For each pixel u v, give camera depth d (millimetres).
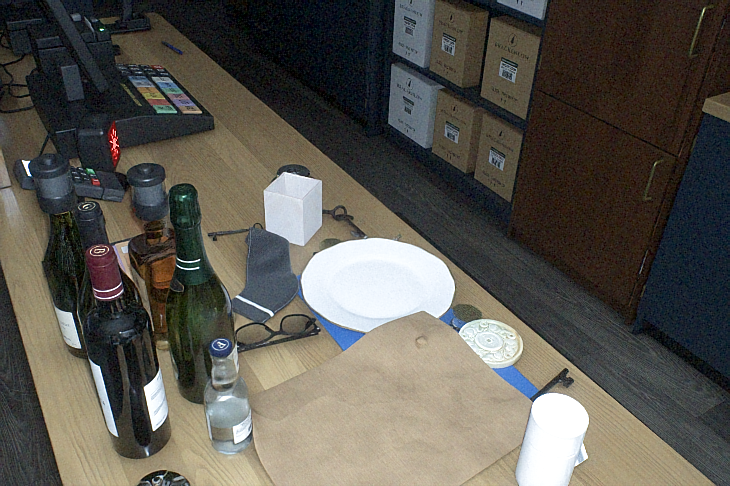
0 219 1303
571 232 2599
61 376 970
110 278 721
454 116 3179
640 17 2084
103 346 742
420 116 3399
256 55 4822
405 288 1147
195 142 1601
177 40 2211
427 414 927
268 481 836
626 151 2272
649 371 2314
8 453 1957
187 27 5308
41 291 1127
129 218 1320
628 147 2261
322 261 1187
